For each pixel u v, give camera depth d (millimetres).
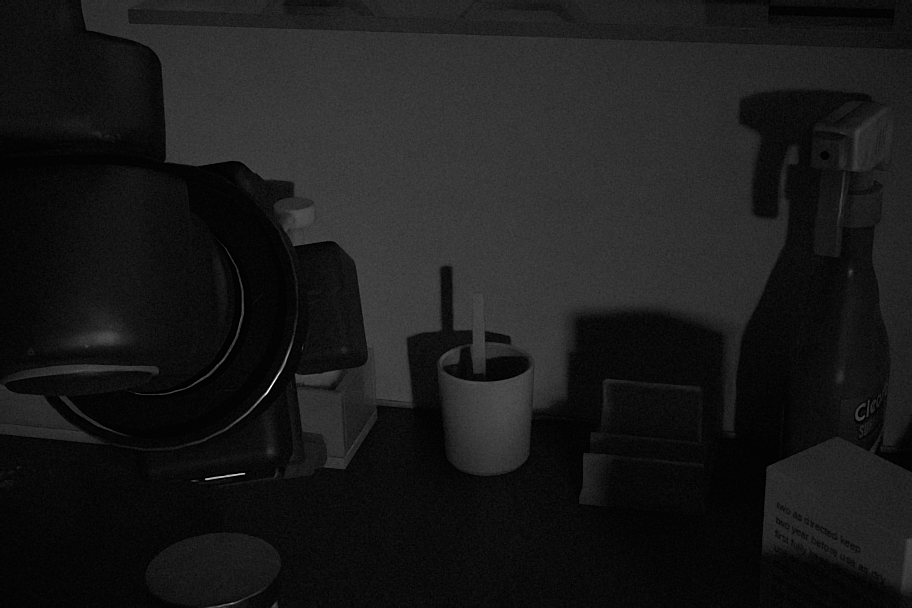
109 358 281
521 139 888
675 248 891
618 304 913
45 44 284
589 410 945
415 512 852
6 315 277
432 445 925
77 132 285
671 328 910
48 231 278
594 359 931
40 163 284
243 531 837
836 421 812
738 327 900
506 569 796
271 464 391
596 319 920
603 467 956
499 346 910
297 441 416
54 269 277
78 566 807
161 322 285
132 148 294
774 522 642
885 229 856
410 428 946
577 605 763
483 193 907
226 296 344
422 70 887
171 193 294
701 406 853
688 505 852
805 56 830
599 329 922
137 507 864
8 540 834
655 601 765
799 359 816
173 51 921
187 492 878
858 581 608
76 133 285
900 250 858
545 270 916
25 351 276
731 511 845
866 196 789
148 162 298
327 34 893
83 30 290
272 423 390
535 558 805
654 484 935
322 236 944
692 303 901
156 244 287
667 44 846
